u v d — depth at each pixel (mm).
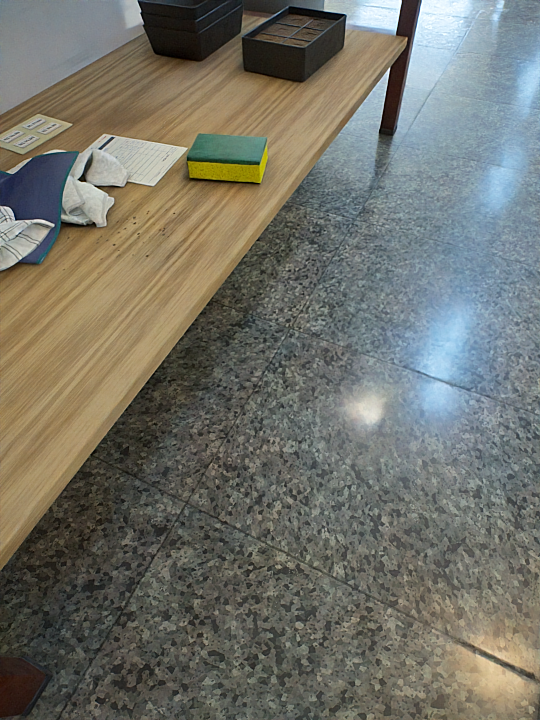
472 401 607
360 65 806
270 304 727
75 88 777
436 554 491
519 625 449
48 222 506
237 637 449
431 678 425
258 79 781
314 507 526
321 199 899
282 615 460
